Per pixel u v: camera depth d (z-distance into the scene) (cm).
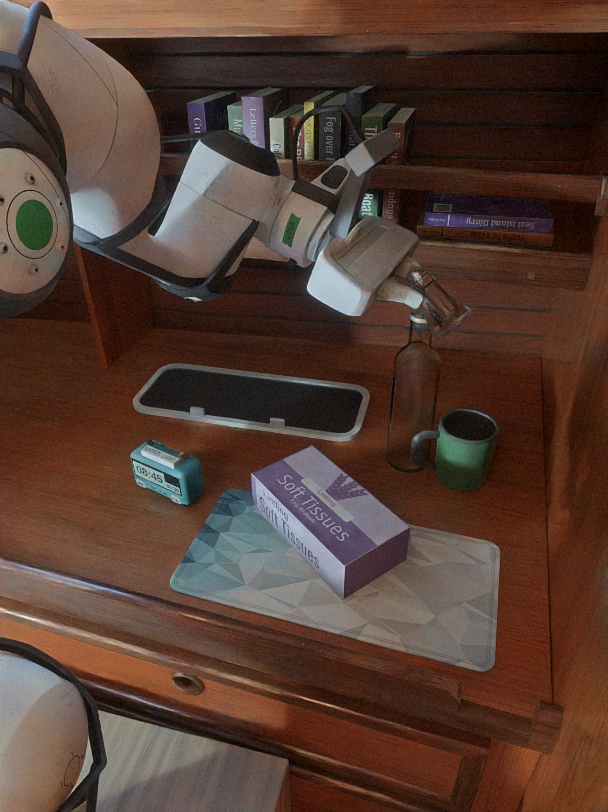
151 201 49.6
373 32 58.6
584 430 66.8
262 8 58.2
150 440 86.1
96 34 62.6
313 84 104.3
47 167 30.0
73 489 88.0
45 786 35.0
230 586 72.7
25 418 103.2
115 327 117.1
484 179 78.5
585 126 99.7
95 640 73.7
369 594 71.3
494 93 99.6
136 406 104.2
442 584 72.4
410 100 102.5
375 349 121.1
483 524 80.8
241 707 73.1
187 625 65.7
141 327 126.3
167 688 76.3
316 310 122.4
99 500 86.0
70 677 41.1
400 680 59.3
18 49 32.5
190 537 79.8
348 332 123.2
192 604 71.0
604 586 49.3
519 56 96.7
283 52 103.5
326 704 65.9
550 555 74.5
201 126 88.7
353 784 74.8
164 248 58.1
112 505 85.1
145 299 126.0
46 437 98.6
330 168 70.7
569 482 70.3
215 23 60.2
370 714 64.8
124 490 87.7
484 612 69.0
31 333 129.6
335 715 66.2
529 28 56.4
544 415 99.7
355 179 66.3
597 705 45.9
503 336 117.5
